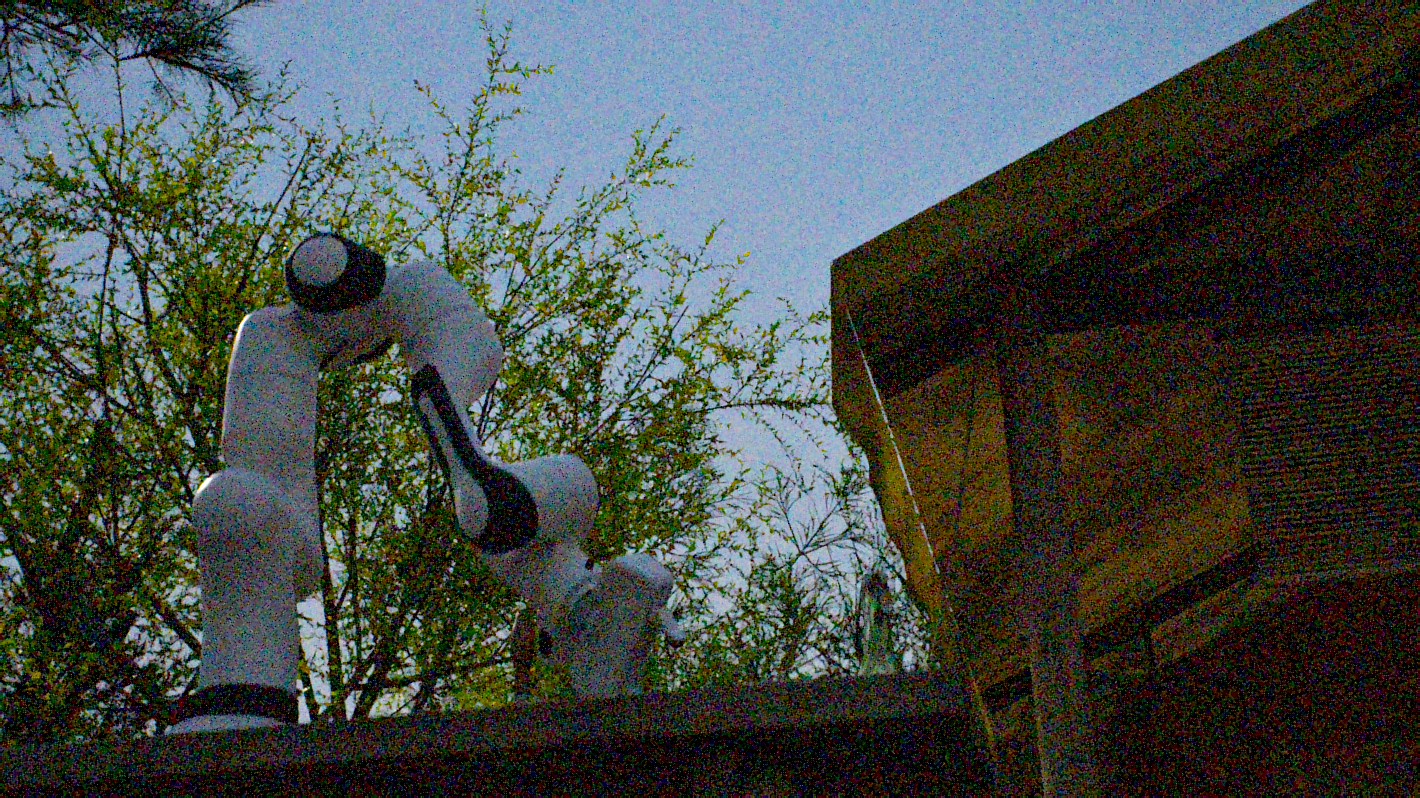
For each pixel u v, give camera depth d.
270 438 2.127
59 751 1.658
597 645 2.056
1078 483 5.262
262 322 2.192
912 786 1.705
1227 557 6.482
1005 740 7.256
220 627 2.019
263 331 2.183
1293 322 3.767
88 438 12.318
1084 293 3.882
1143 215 4.056
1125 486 5.440
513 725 1.559
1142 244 4.002
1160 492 5.595
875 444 4.111
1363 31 3.554
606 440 11.706
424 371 2.112
